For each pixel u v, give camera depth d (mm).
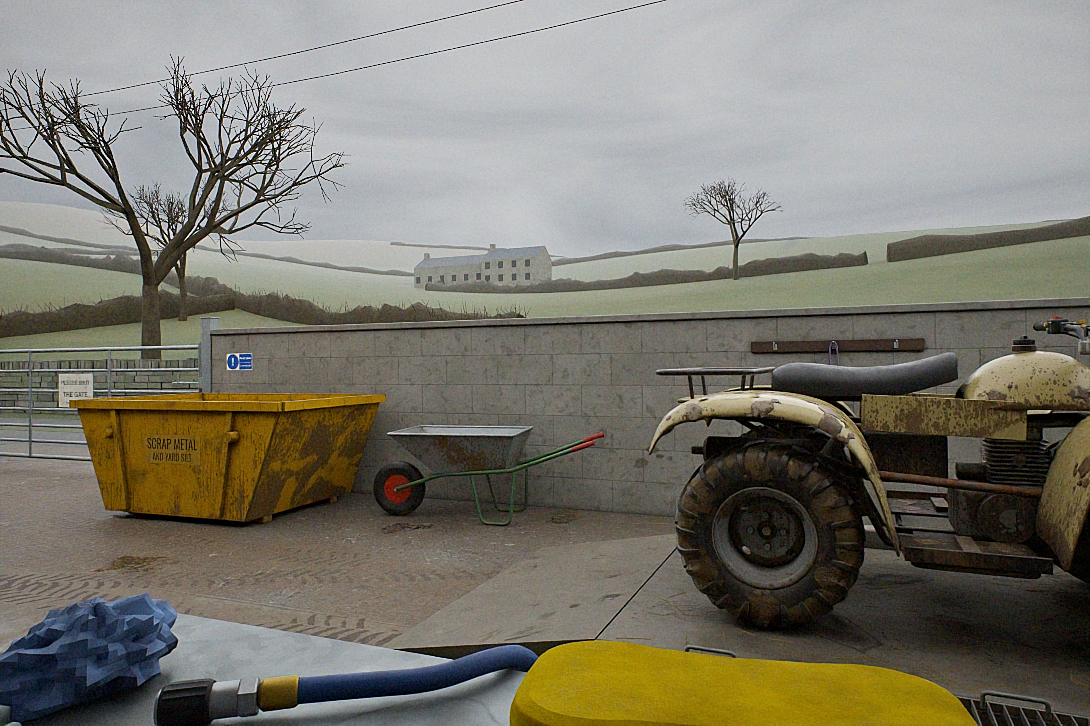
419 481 4849
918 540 2413
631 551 3540
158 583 3503
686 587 2839
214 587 3425
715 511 2426
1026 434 2481
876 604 2633
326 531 4537
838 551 2264
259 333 6280
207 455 4741
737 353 4694
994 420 2420
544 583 3202
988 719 1887
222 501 4675
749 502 2406
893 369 2615
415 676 428
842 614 2531
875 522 2590
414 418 5661
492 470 4680
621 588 2880
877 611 2560
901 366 2622
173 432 4846
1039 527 2296
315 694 414
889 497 3171
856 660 2146
